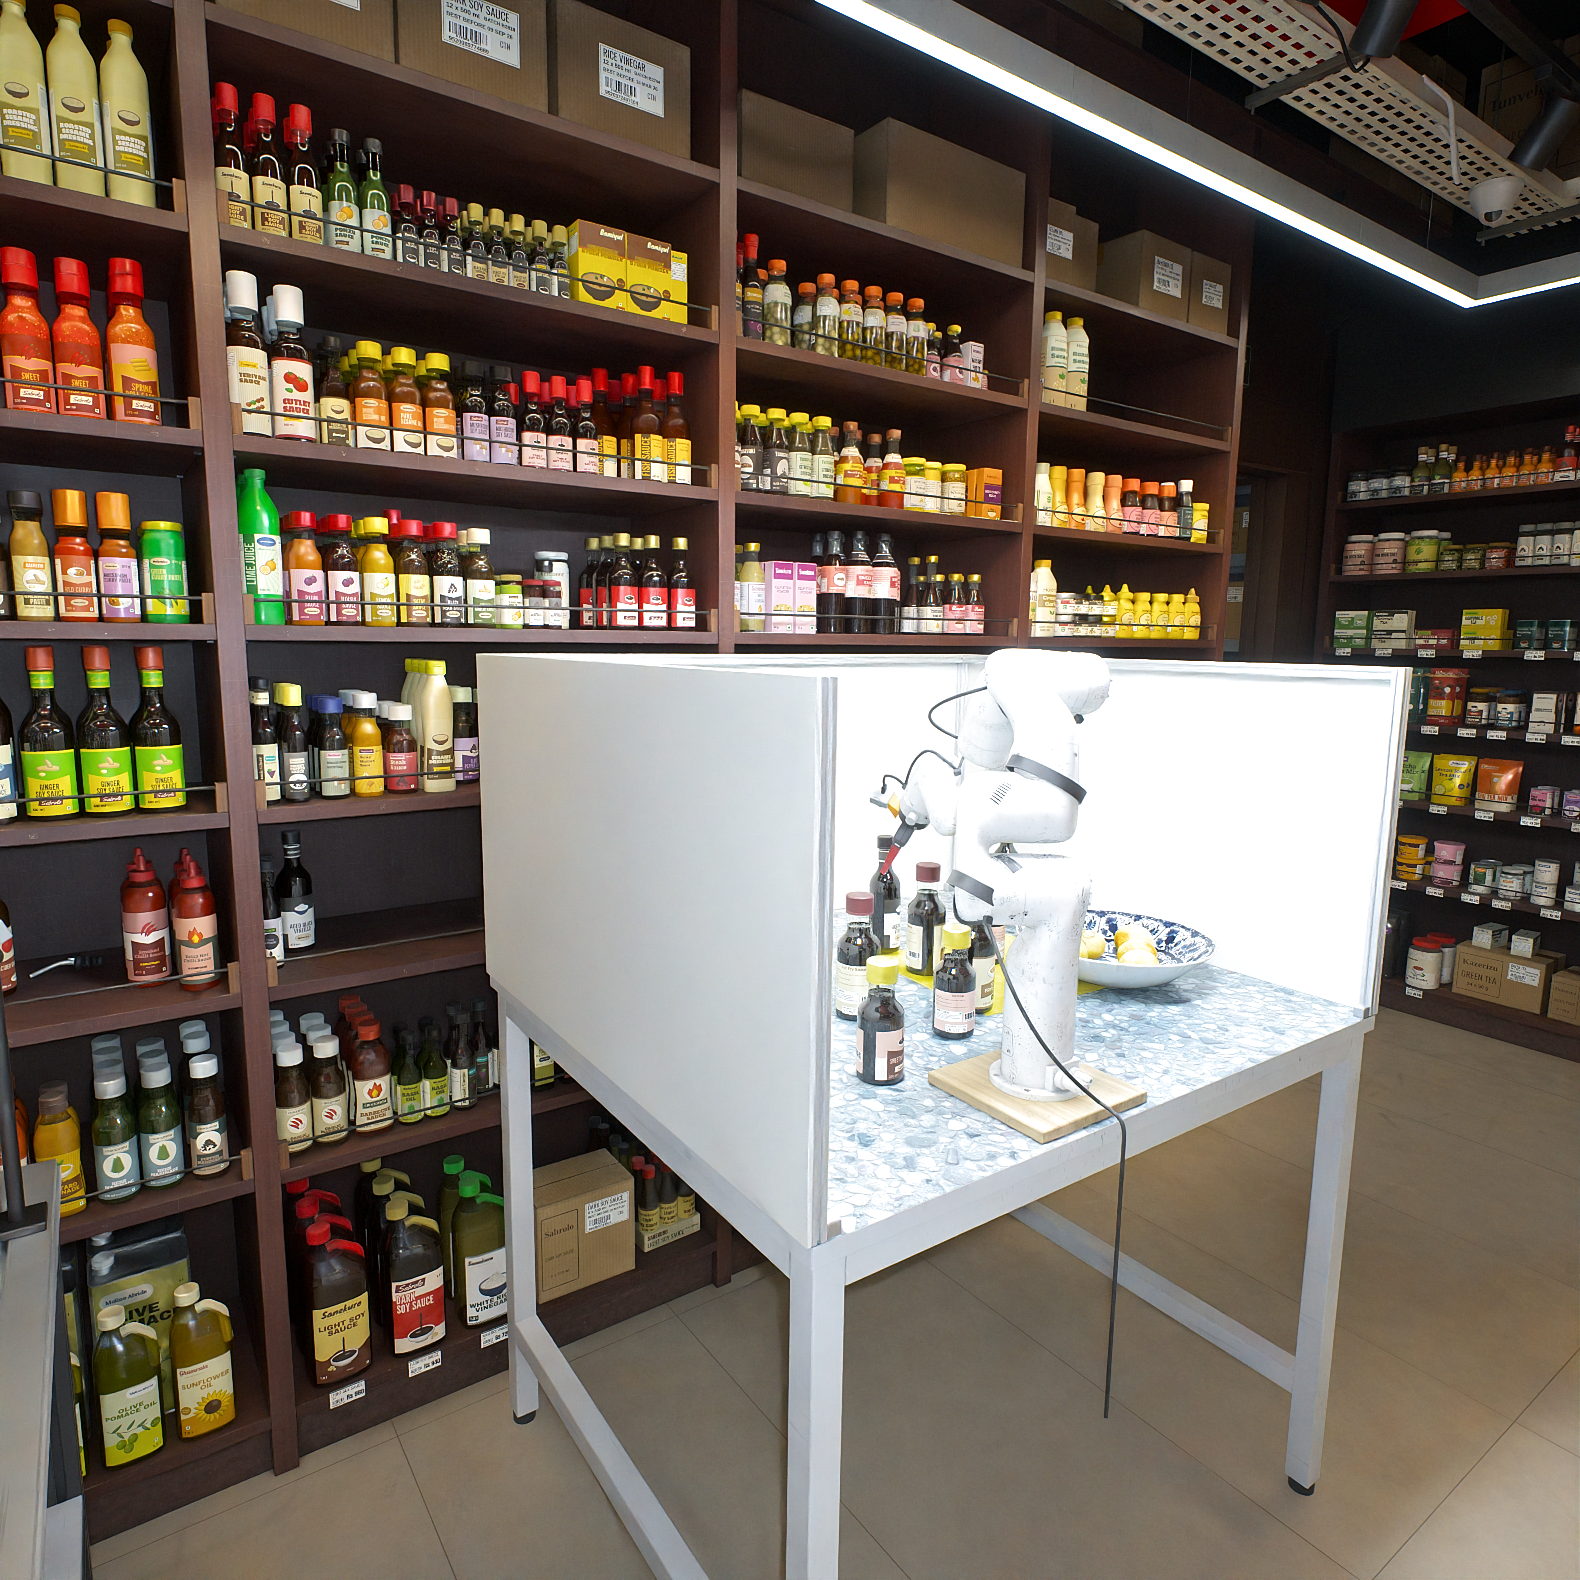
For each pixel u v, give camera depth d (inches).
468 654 87.08
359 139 71.95
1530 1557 65.65
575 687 54.60
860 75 102.98
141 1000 63.88
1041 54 76.97
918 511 94.13
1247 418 151.11
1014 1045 52.14
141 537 65.27
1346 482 165.66
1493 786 150.71
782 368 86.85
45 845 71.35
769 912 40.10
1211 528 124.64
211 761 69.97
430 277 66.76
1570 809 143.03
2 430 56.17
